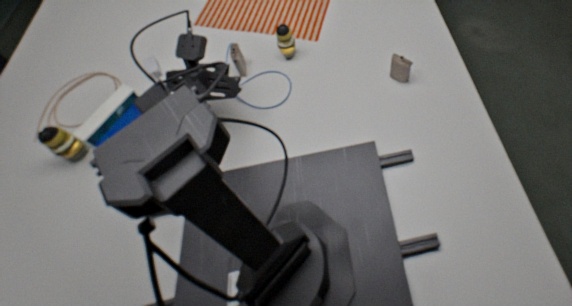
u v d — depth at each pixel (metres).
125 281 0.619
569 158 1.463
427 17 0.989
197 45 0.645
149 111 0.332
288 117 0.805
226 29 0.978
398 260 0.603
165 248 0.647
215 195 0.327
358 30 0.965
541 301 0.586
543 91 1.664
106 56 0.931
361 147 0.730
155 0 1.062
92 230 0.671
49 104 0.845
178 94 0.342
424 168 0.724
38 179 0.735
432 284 0.602
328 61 0.902
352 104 0.822
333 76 0.873
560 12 1.978
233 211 0.357
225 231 0.361
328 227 0.630
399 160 0.717
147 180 0.288
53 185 0.726
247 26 0.984
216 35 0.967
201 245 0.626
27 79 0.893
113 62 0.918
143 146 0.306
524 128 1.550
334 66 0.892
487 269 0.614
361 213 0.650
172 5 1.046
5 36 1.977
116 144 0.311
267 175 0.699
